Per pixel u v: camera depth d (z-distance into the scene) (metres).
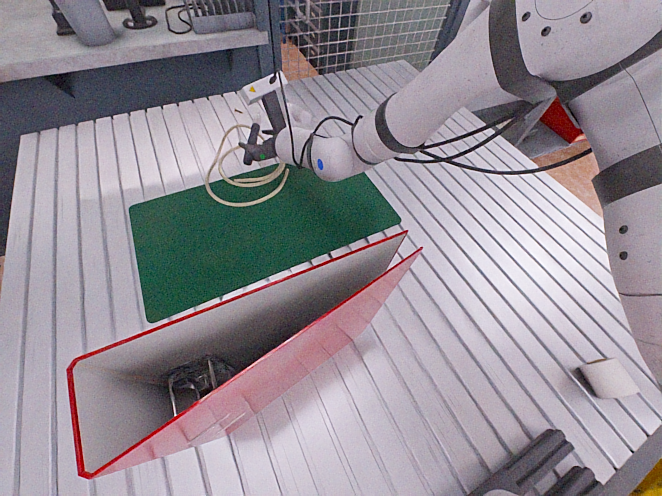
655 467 0.929
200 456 0.414
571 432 0.449
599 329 0.550
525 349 0.520
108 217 0.625
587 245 0.665
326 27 2.142
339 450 0.429
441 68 0.246
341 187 0.714
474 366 0.498
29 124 1.002
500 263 0.622
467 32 0.224
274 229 0.630
